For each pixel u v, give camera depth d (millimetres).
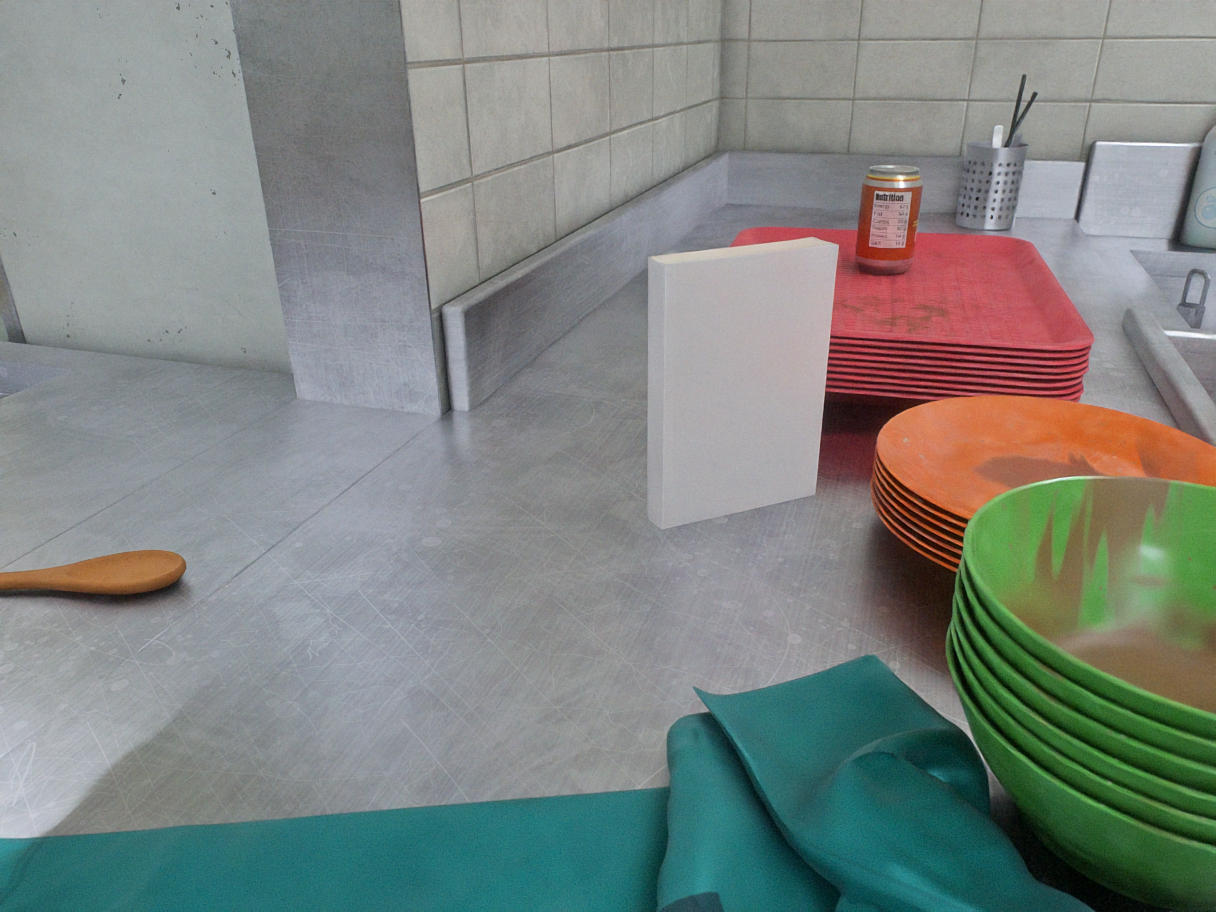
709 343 599
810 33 1667
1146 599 426
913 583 579
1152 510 428
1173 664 407
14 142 969
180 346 1013
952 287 999
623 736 457
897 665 505
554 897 370
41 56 914
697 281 577
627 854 389
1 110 957
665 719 468
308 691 491
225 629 542
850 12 1634
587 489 701
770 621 544
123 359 992
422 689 491
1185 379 834
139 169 933
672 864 355
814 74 1693
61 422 833
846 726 455
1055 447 659
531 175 969
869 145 1713
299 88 747
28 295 1053
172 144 908
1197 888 320
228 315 974
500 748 450
